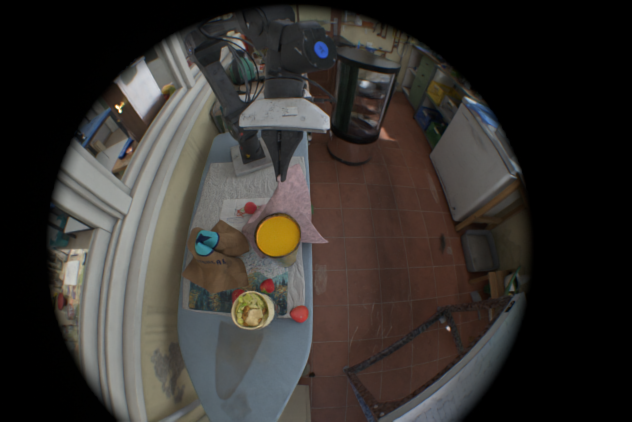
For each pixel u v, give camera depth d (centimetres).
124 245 38.4
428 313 121.0
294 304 47.2
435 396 41.6
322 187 159.5
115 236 36.5
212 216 56.7
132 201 40.6
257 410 38.9
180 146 53.7
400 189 155.1
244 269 50.3
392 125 183.7
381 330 121.2
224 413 38.7
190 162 65.1
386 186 156.7
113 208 35.2
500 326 44.9
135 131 59.5
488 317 111.3
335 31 118.8
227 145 66.5
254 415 38.4
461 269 128.2
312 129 26.0
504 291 83.6
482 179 95.5
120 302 35.7
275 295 48.0
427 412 40.0
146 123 58.1
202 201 58.8
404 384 106.1
